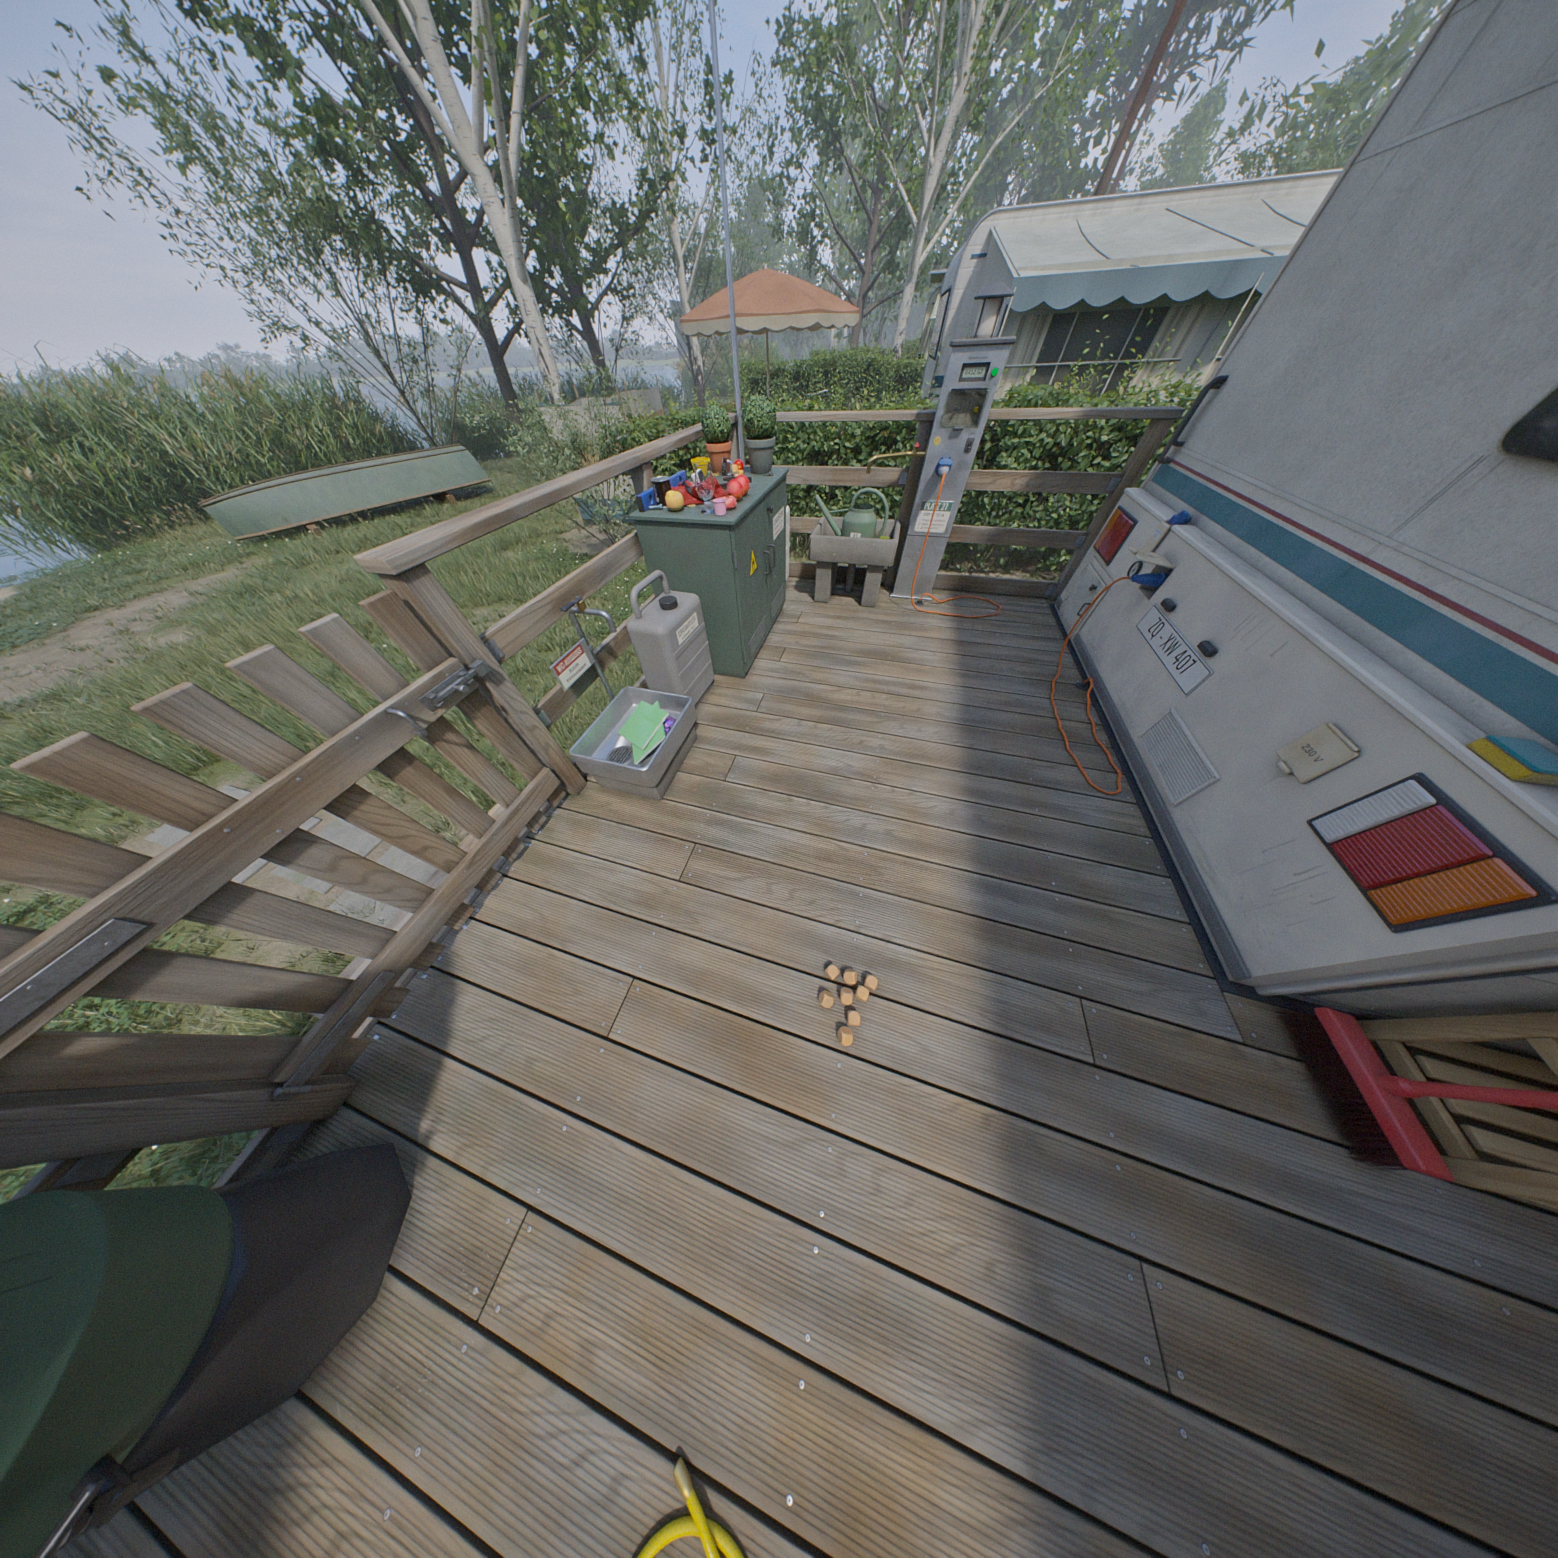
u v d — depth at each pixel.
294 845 0.708
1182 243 3.113
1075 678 1.793
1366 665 0.823
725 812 1.355
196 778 2.267
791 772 1.467
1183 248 3.031
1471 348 0.799
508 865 1.244
